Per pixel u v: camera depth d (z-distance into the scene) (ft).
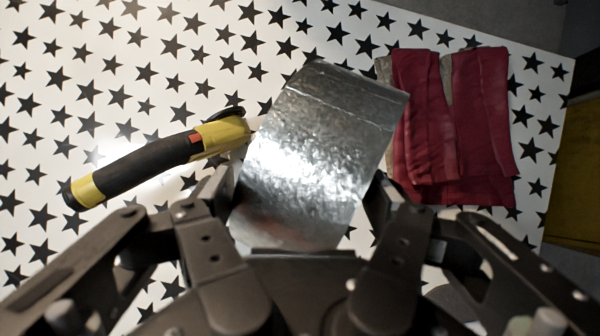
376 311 0.171
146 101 1.554
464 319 1.491
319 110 0.426
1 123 1.515
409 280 0.206
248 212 0.454
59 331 0.197
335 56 1.618
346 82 0.467
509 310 0.245
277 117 0.427
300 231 0.426
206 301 0.176
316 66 0.491
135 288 0.300
